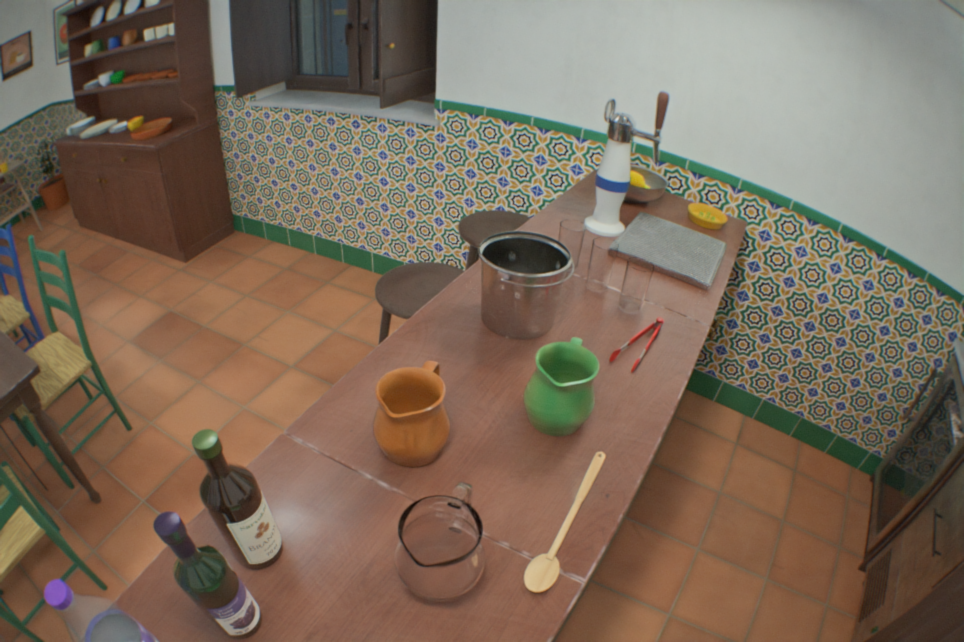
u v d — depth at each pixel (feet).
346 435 3.510
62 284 5.690
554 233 5.251
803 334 6.432
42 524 4.555
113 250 10.872
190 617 2.643
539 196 7.268
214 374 8.143
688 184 6.018
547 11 5.215
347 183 8.777
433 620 2.721
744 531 6.481
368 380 3.834
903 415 5.899
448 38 6.100
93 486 6.675
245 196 10.223
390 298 5.866
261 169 9.485
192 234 10.065
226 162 9.792
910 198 4.317
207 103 8.556
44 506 6.382
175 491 6.712
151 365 8.275
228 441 7.291
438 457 3.414
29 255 11.163
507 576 2.897
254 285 9.693
